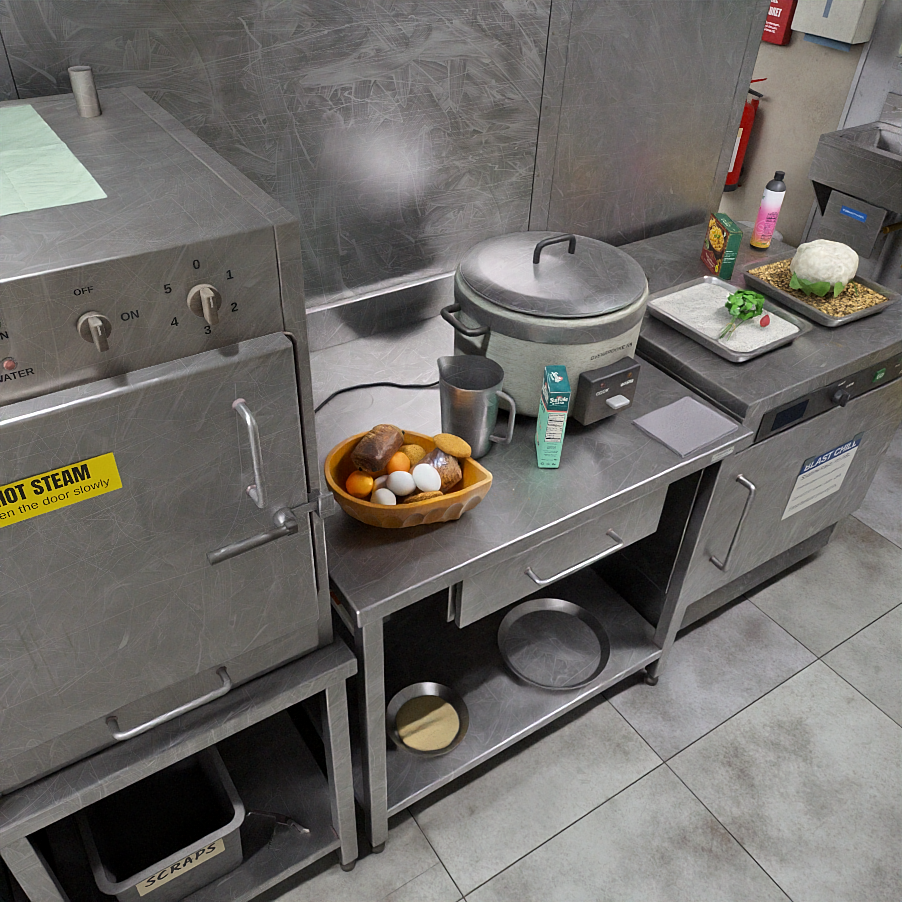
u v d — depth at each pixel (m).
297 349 0.982
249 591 1.115
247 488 1.010
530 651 2.067
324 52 1.515
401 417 1.664
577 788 1.955
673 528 2.017
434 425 1.646
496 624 2.134
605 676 2.017
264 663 1.255
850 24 3.156
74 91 1.123
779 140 3.706
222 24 1.394
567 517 1.448
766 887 1.789
